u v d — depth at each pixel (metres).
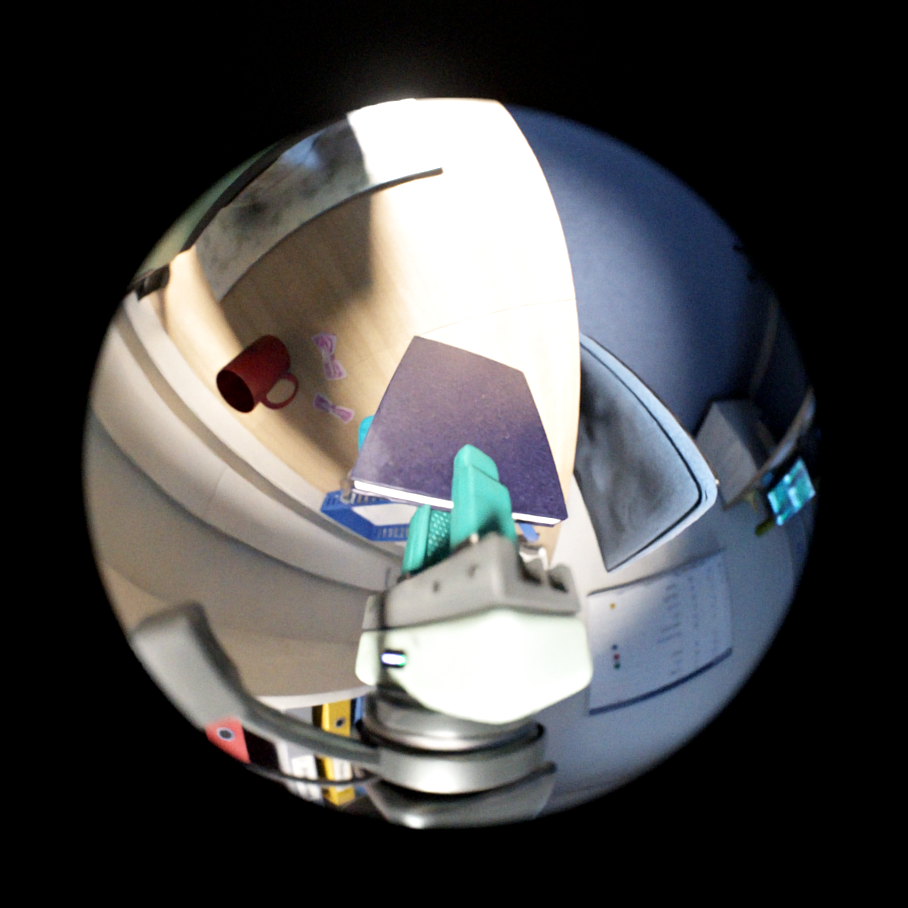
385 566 0.776
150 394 0.127
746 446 0.556
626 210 0.272
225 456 0.339
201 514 0.238
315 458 0.466
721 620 0.401
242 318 0.189
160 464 0.160
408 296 0.208
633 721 0.327
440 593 0.061
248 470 0.398
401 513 0.653
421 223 0.136
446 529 0.138
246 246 0.099
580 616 0.951
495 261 0.170
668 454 0.184
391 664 0.054
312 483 0.563
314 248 0.141
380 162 0.061
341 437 0.407
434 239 0.152
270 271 0.148
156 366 0.138
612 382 0.276
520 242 0.148
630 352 0.841
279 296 0.181
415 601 0.069
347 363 0.279
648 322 0.678
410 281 0.193
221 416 0.319
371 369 0.289
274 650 0.242
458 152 0.059
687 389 0.899
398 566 0.855
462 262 0.174
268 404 0.232
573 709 0.580
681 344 0.691
